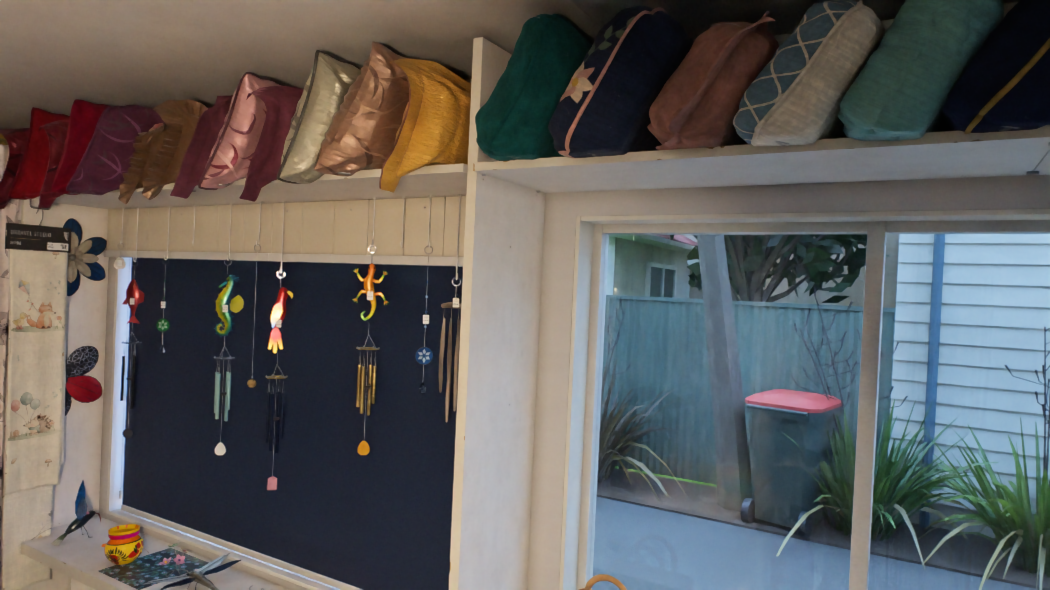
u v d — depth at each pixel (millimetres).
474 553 1545
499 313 1590
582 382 1759
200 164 1873
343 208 2099
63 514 2677
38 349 2493
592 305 1778
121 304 2768
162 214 2577
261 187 1747
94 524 2698
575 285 1709
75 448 2705
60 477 2662
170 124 1911
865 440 1451
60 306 2549
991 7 953
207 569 2247
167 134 1909
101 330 2770
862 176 1327
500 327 1596
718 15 1373
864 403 1452
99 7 1478
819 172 1307
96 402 2766
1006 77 935
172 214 2545
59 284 2544
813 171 1300
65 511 2683
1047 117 934
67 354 2664
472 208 1489
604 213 1671
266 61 1796
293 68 1845
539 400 1757
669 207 1588
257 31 1580
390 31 1542
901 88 1002
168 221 2522
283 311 2194
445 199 1904
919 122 1001
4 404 2618
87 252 2674
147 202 2438
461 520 1494
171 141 1926
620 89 1229
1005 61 938
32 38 1697
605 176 1462
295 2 1404
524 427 1715
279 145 1722
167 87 2089
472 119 1492
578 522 1776
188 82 2025
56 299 2538
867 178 1345
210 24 1549
